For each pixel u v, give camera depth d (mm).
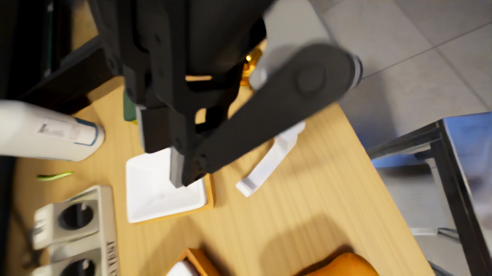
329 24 1207
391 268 164
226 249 212
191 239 228
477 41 935
